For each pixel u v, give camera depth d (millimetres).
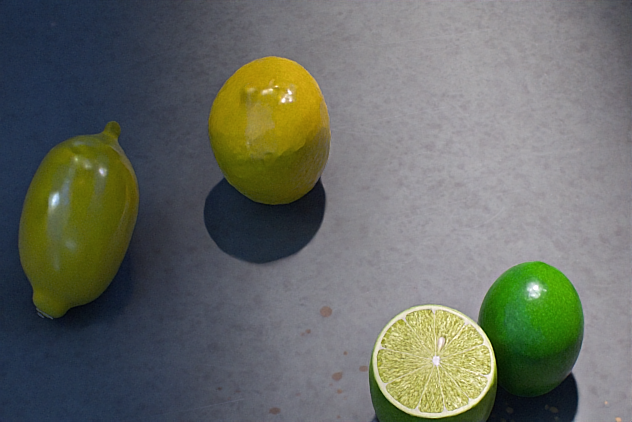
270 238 795
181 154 842
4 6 940
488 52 899
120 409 718
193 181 826
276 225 801
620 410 711
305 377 729
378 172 828
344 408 715
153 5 938
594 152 835
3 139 853
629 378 724
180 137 852
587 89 873
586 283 767
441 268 777
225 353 740
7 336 751
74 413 717
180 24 924
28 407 720
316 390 723
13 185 827
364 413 713
